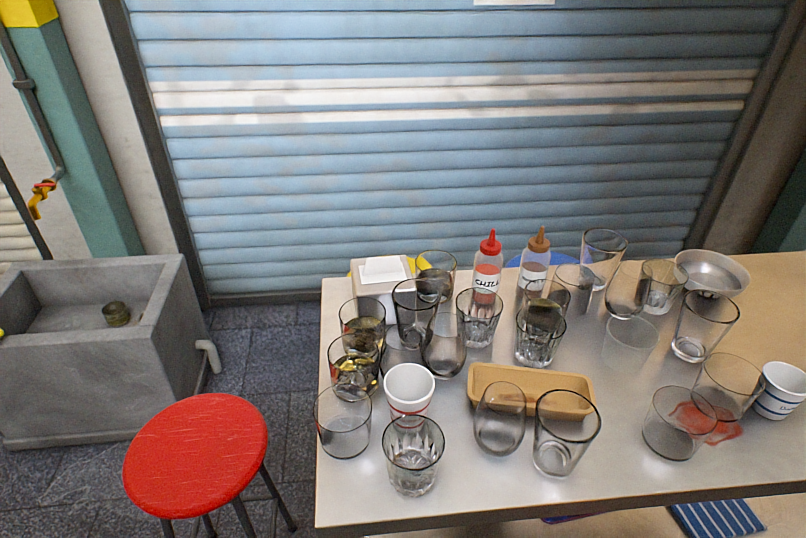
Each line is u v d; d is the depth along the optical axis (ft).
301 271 8.094
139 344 5.411
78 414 5.962
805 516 4.277
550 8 6.147
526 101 6.796
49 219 6.890
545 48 6.405
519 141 7.137
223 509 5.635
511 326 3.387
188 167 6.843
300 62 6.201
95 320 6.433
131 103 6.101
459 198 7.593
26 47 5.161
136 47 5.854
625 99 6.938
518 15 6.150
